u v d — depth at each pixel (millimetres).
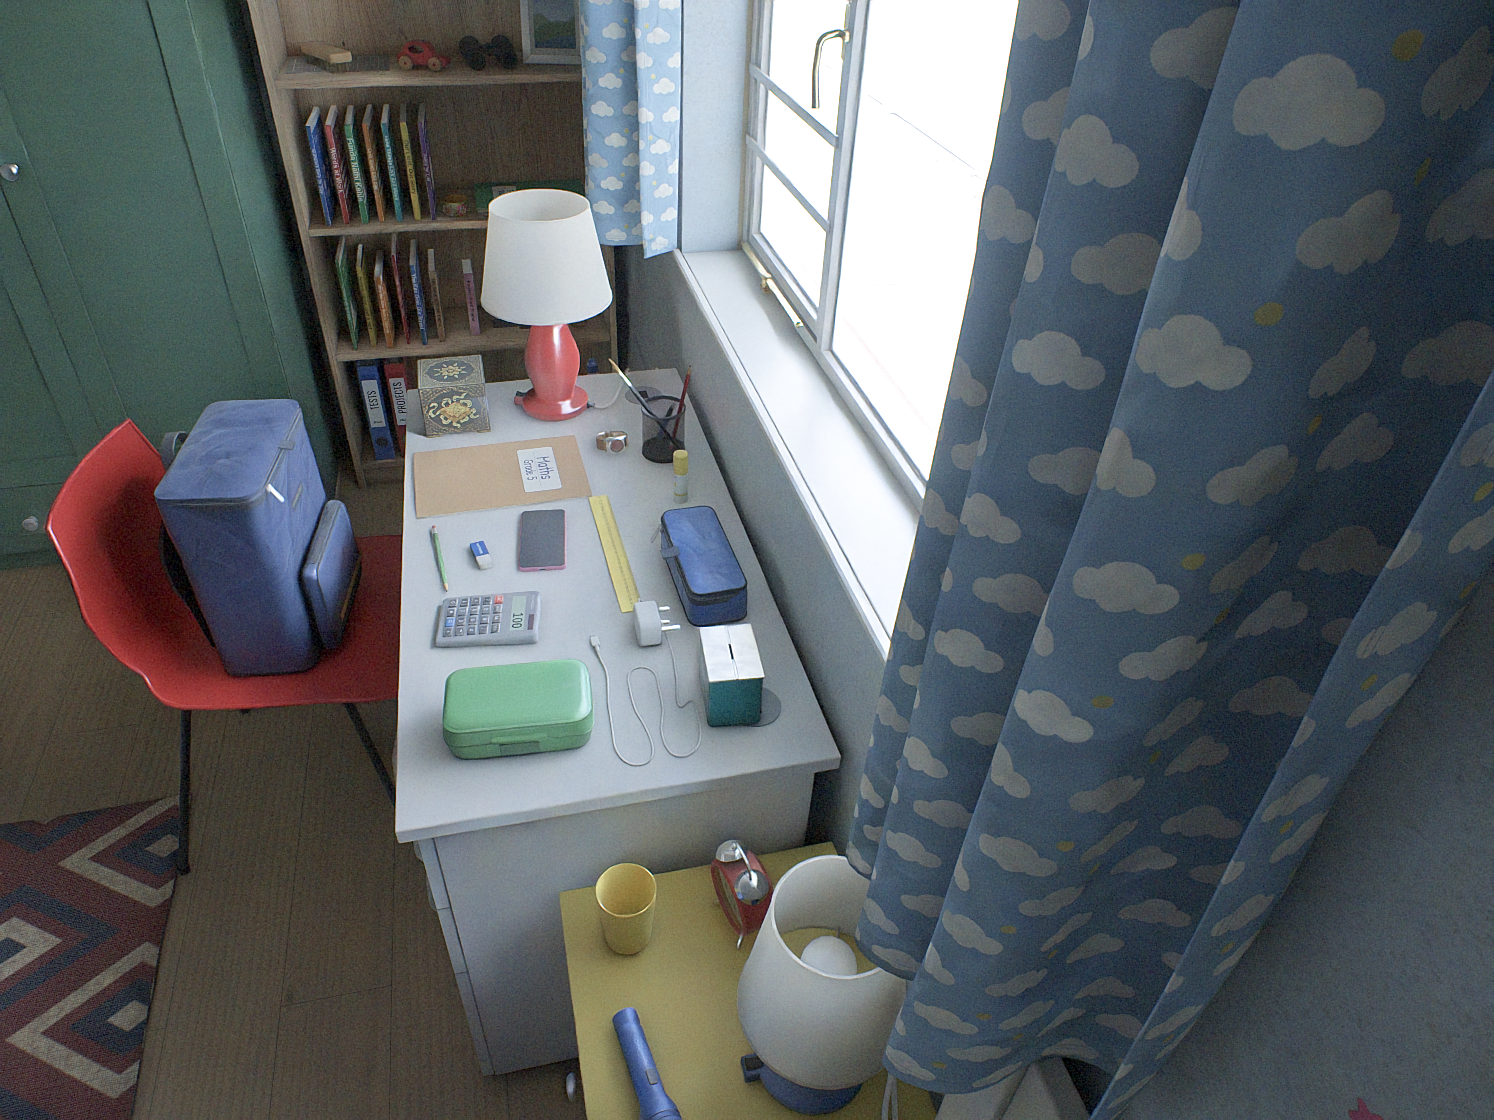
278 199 2576
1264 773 494
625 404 1963
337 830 1988
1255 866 439
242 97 2285
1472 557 349
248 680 1683
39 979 1701
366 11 2428
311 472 1726
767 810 1316
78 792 2032
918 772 605
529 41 2427
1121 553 376
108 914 1807
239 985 1722
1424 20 260
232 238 2179
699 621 1443
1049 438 448
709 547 1489
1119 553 376
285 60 2409
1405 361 359
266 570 1555
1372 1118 491
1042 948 554
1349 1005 500
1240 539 370
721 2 1706
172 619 1754
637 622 1395
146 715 2207
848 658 1245
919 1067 659
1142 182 367
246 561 1539
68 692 2251
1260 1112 577
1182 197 309
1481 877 419
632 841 1287
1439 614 367
